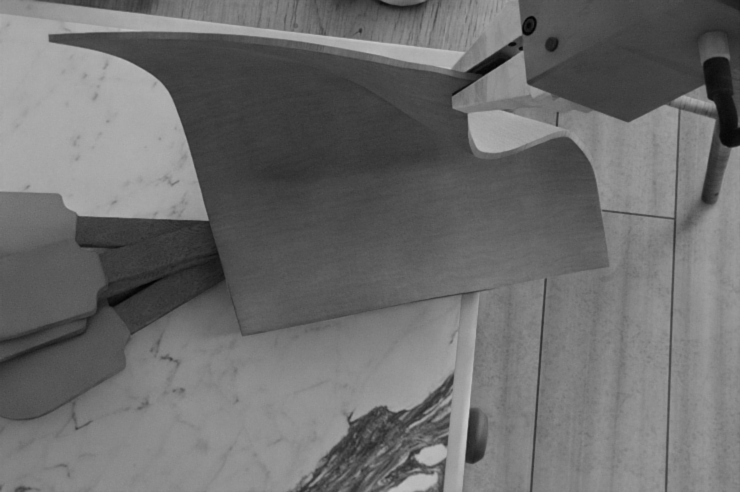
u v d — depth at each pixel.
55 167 0.996
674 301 2.027
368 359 0.954
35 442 0.926
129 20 1.042
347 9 1.296
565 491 1.923
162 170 0.998
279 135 0.974
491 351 1.990
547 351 1.993
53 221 0.963
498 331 2.001
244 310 0.928
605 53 0.700
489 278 0.973
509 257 0.980
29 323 0.922
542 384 1.976
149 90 1.021
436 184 0.972
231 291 0.932
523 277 0.982
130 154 1.002
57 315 0.924
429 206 0.969
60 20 1.040
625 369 1.988
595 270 2.040
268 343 0.956
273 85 0.959
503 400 1.965
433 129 0.831
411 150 0.972
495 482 1.924
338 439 0.934
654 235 2.063
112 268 0.940
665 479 1.934
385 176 0.970
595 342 2.001
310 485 0.922
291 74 0.946
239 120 0.975
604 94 0.733
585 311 2.017
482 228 0.976
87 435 0.929
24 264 0.939
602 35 0.693
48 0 1.287
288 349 0.955
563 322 2.010
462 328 0.966
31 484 0.916
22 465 0.920
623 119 0.755
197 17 1.287
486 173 0.976
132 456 0.925
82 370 0.925
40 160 0.998
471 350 0.961
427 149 0.973
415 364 0.954
